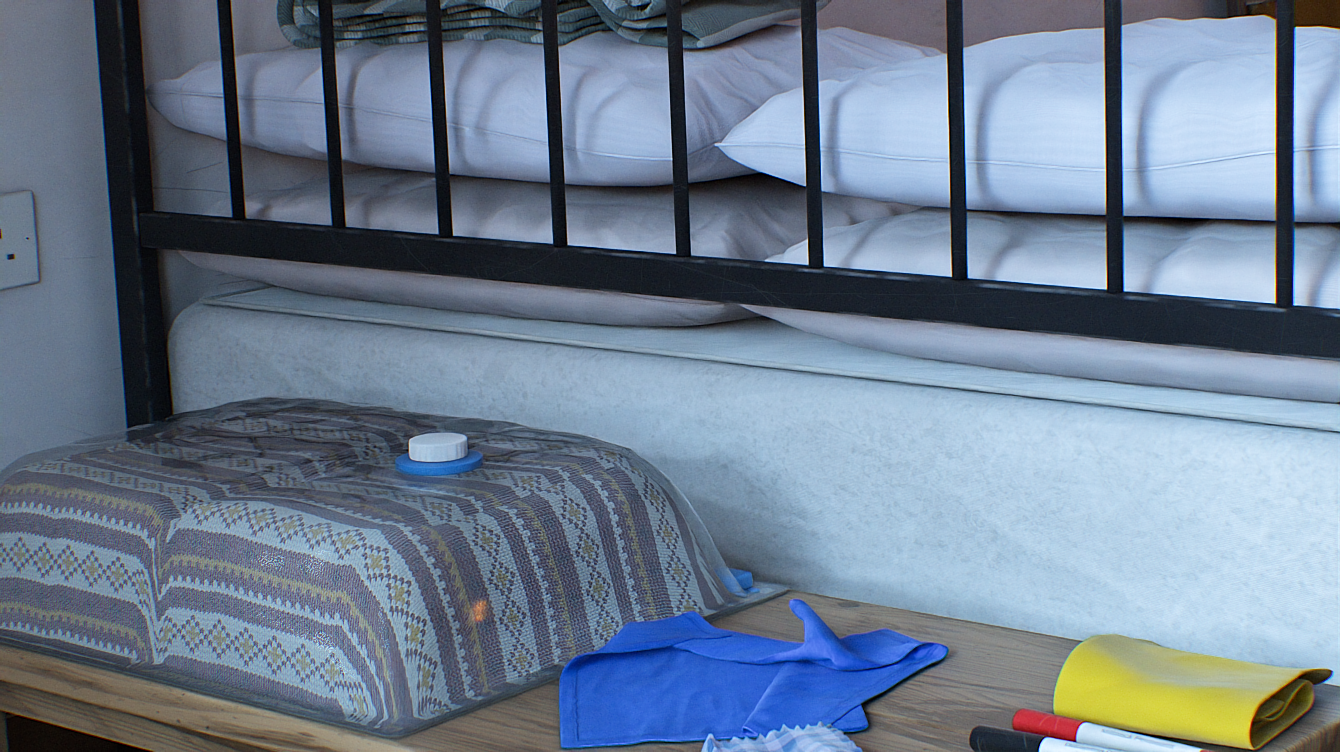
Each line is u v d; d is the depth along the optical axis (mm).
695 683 1797
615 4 2343
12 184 2539
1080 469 1984
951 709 1732
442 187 2318
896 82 2091
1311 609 1884
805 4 2046
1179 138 1926
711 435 2199
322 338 2486
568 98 2264
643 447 2247
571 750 1684
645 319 2291
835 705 1732
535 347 2341
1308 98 1876
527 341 2359
